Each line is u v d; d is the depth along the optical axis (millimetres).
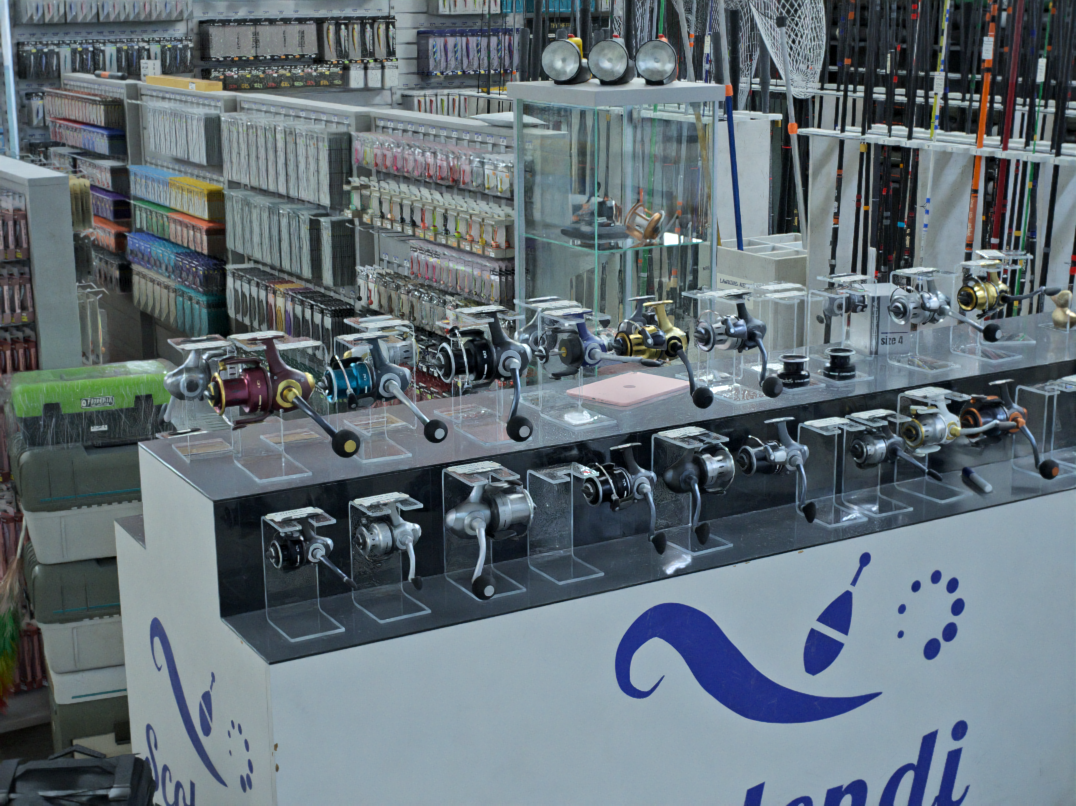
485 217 4513
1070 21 5041
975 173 5427
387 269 5316
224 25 9119
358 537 2539
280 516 2498
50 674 3615
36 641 3935
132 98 7146
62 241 3631
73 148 8018
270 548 2473
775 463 2905
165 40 8988
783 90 8226
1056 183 5142
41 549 3473
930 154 5692
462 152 4630
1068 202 5285
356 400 2696
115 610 3527
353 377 2714
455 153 4688
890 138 5768
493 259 4625
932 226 5765
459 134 4828
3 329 3755
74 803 2314
